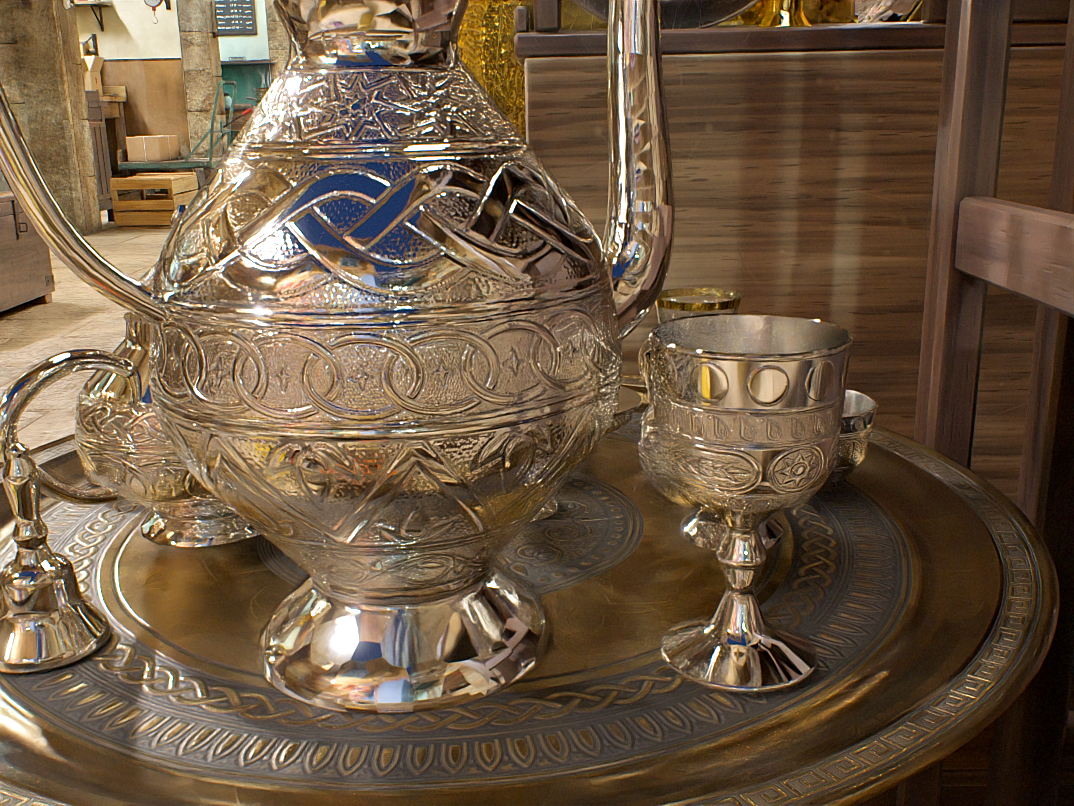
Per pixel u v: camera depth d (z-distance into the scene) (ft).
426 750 1.245
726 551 1.390
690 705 1.326
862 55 2.834
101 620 1.519
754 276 2.992
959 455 2.230
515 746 1.249
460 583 1.390
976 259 2.009
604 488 2.081
